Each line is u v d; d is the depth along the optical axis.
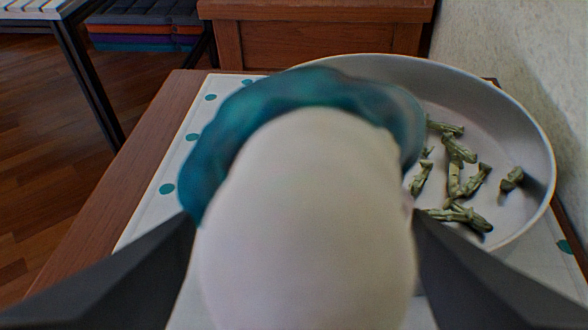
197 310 0.264
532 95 0.386
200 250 0.053
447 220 0.301
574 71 0.319
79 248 0.305
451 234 0.105
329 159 0.054
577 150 0.310
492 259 0.092
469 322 0.090
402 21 0.777
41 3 0.953
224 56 0.893
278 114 0.072
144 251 0.095
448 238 0.103
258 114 0.073
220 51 0.885
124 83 2.099
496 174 0.347
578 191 0.306
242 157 0.064
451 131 0.381
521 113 0.337
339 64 0.418
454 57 0.658
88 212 0.331
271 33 0.851
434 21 0.814
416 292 0.258
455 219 0.300
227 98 0.101
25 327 0.059
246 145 0.070
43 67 2.251
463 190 0.326
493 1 0.498
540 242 0.296
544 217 0.313
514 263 0.284
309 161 0.052
